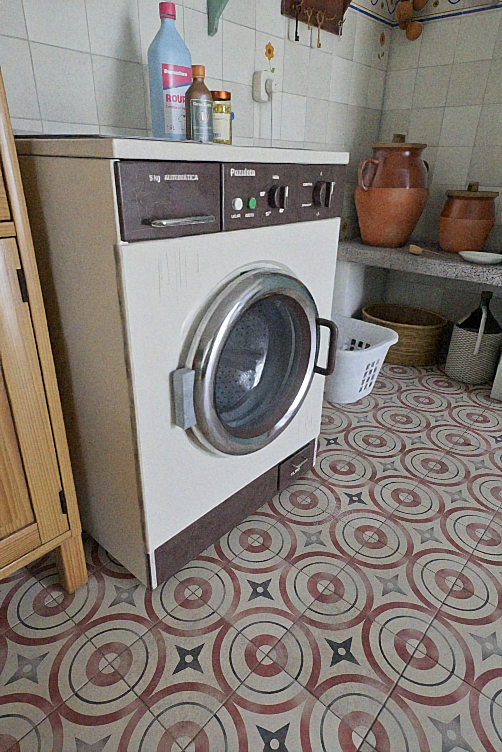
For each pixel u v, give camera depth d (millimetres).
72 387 913
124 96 1226
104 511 992
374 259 1940
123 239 663
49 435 819
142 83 1253
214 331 806
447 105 1986
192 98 1045
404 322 2317
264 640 888
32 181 773
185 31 1305
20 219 681
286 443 1190
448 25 1903
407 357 2079
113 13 1148
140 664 842
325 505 1238
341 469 1385
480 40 1849
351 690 810
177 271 756
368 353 1620
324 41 1740
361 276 2183
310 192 955
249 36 1475
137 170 646
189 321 808
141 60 1233
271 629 908
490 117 1899
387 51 2063
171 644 877
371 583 1013
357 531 1153
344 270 2093
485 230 1864
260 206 854
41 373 779
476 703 798
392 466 1405
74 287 788
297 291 947
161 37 1099
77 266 761
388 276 2383
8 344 719
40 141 720
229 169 772
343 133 1994
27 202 806
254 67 1527
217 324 808
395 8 2010
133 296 706
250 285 843
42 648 867
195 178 724
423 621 933
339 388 1719
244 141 1584
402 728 759
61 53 1086
